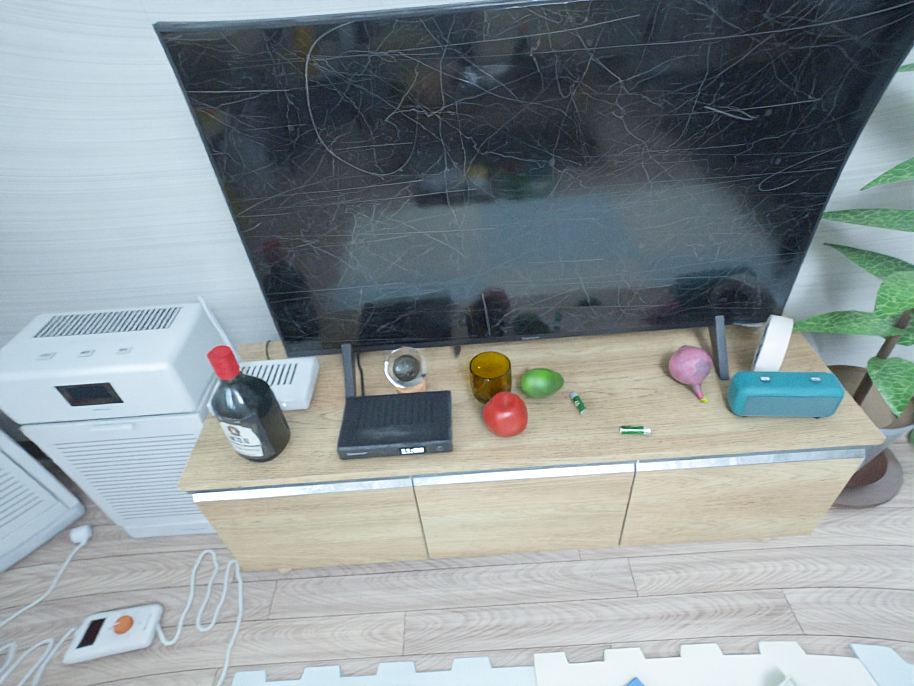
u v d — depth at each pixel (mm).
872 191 1102
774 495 1019
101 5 868
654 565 1204
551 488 984
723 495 1014
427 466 927
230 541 1071
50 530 1353
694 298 1002
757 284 985
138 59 908
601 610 1140
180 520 1290
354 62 724
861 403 1218
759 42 725
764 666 1035
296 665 1104
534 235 904
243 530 1045
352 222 879
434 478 966
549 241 912
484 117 776
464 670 1064
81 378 976
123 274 1178
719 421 955
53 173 1031
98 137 988
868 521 1249
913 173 836
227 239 1129
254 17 870
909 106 1004
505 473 962
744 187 859
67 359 993
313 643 1133
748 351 1082
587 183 846
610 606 1145
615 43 718
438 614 1159
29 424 1069
